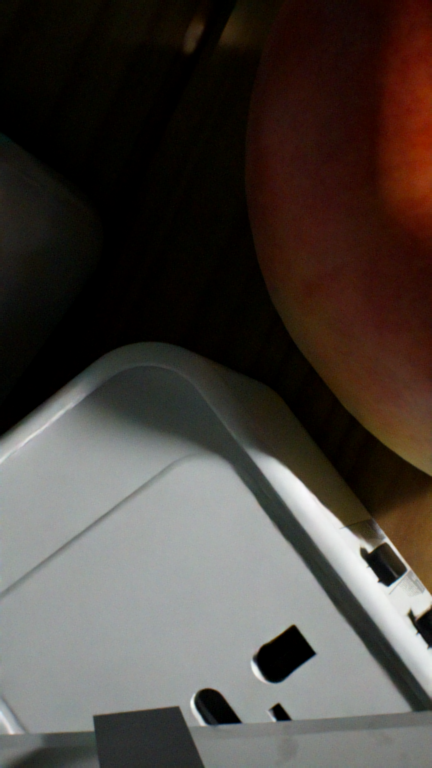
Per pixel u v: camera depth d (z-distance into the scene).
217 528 0.153
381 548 0.154
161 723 0.118
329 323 0.144
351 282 0.138
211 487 0.153
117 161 0.213
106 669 0.155
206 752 0.114
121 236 0.214
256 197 0.151
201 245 0.209
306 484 0.155
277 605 0.151
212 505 0.153
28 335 0.204
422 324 0.134
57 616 0.156
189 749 0.109
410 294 0.133
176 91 0.214
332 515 0.156
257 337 0.206
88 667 0.155
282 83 0.143
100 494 0.157
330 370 0.152
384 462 0.200
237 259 0.207
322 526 0.149
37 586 0.157
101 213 0.213
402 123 0.131
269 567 0.151
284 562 0.151
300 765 0.110
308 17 0.141
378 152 0.132
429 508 0.198
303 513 0.149
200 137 0.210
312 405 0.203
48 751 0.116
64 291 0.205
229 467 0.153
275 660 0.154
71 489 0.157
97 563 0.156
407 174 0.131
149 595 0.154
